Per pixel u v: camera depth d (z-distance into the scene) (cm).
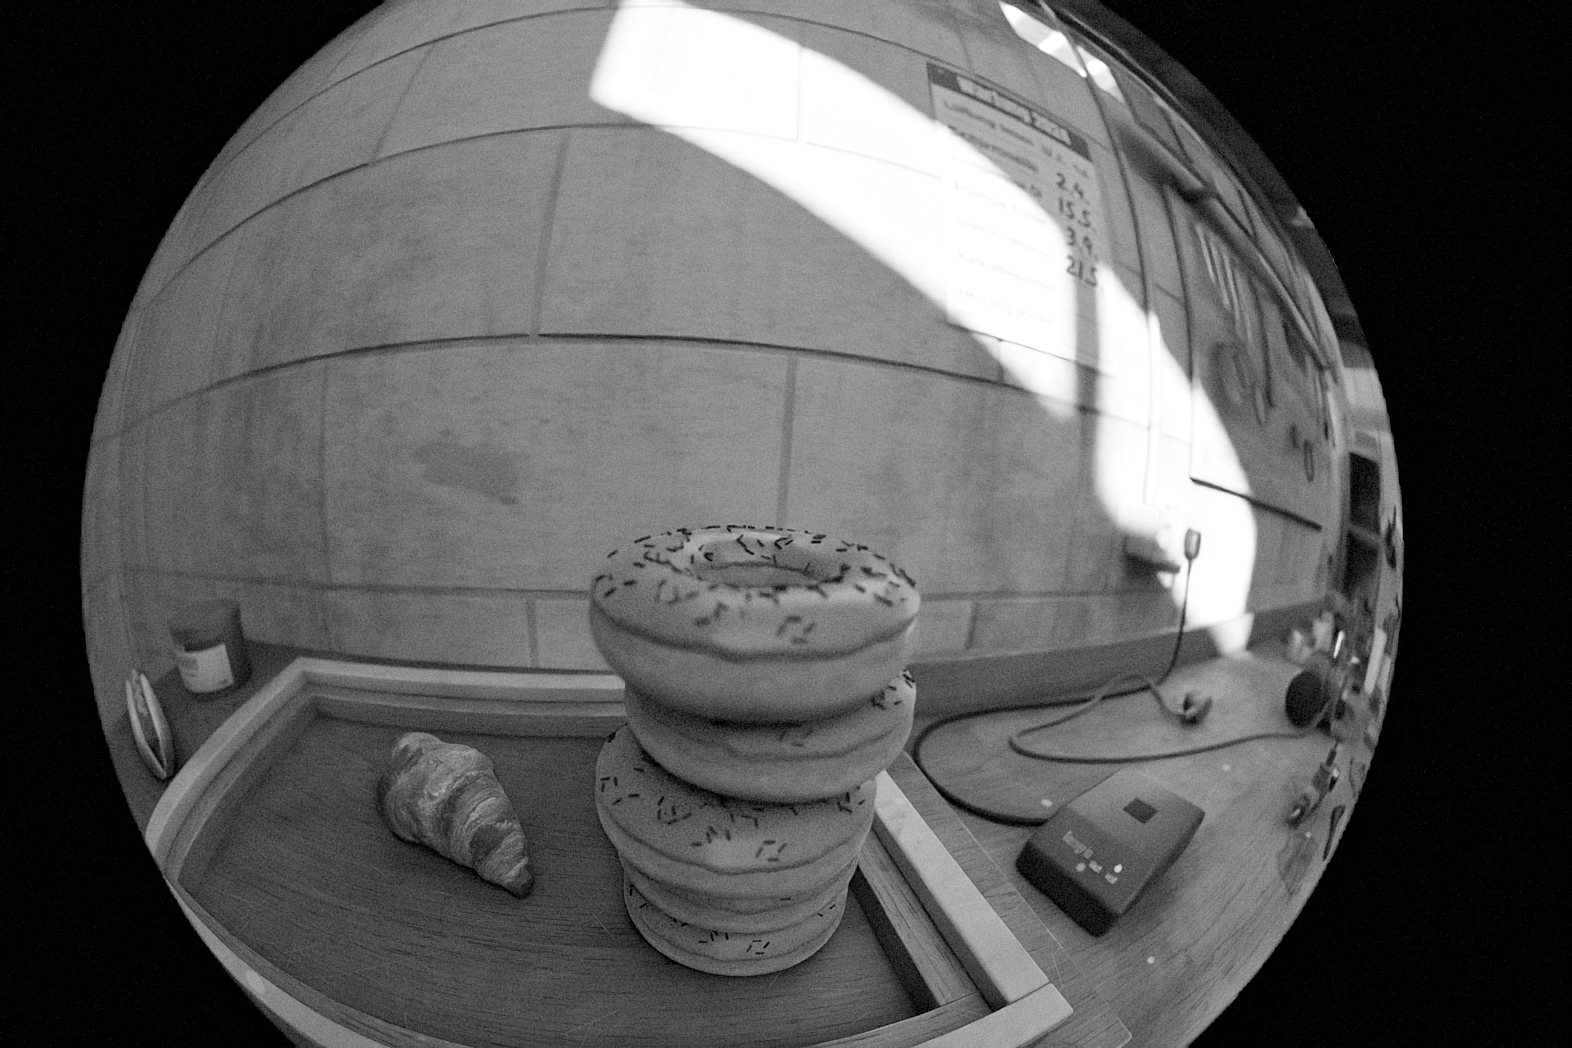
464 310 40.4
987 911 16.4
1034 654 53.4
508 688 34.8
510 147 36.5
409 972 12.7
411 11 20.5
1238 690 50.5
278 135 23.4
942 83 40.3
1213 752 37.2
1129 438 56.6
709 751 13.4
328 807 21.1
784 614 11.8
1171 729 44.2
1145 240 47.9
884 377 49.0
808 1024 14.0
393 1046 7.2
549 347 43.0
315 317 36.4
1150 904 20.8
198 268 26.5
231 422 36.1
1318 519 78.5
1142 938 18.0
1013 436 53.0
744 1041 13.1
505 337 42.1
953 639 57.6
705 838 13.3
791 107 40.1
